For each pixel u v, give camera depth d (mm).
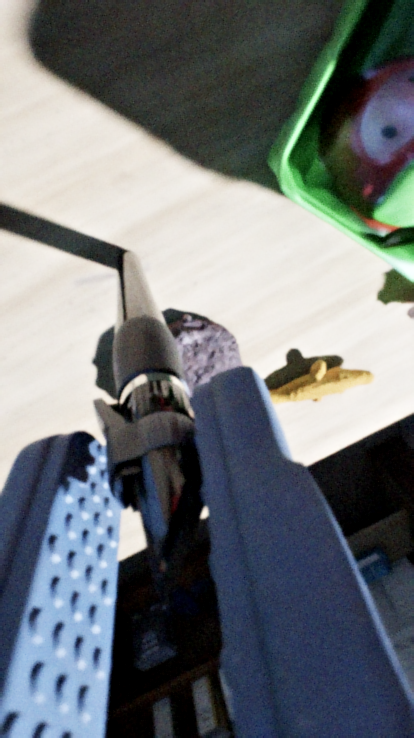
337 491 1711
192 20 125
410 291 202
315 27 135
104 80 127
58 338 165
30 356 166
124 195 145
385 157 111
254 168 152
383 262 189
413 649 1418
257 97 141
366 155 113
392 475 1499
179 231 157
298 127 103
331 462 1600
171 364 72
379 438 1605
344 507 1787
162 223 153
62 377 175
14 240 143
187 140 141
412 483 1440
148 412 58
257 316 186
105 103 130
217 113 140
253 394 51
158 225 153
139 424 57
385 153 111
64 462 54
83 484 56
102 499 60
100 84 127
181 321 172
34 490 51
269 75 138
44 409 180
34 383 173
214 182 151
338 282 188
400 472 1492
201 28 127
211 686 1261
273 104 143
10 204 137
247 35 131
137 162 141
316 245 175
